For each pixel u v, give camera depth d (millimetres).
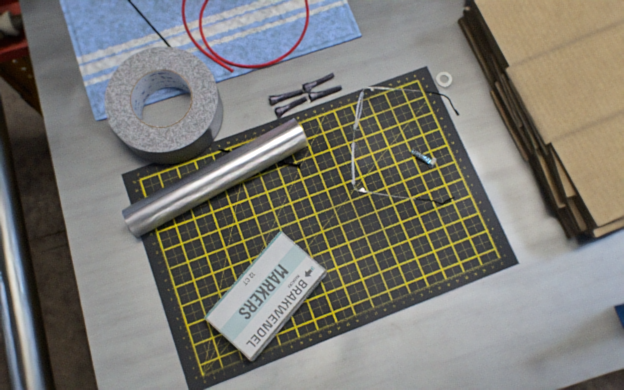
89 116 793
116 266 744
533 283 742
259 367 712
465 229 756
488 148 786
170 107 797
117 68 751
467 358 719
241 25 824
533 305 736
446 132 789
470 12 807
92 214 760
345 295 734
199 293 733
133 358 716
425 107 797
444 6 838
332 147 782
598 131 718
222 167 728
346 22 826
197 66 753
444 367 716
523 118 752
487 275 742
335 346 721
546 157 738
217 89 750
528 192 772
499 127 794
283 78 809
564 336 727
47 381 721
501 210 765
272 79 809
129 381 710
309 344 719
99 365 714
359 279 739
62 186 769
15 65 1258
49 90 802
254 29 822
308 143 783
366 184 770
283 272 700
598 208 694
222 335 721
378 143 784
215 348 717
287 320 705
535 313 733
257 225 755
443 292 736
